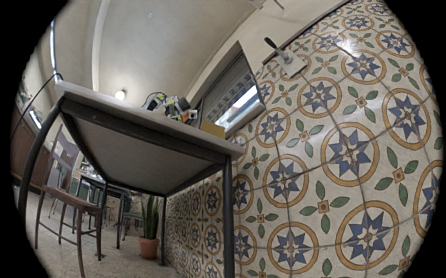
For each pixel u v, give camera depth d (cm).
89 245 53.0
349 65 21.8
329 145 26.2
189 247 67.4
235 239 41.7
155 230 110.9
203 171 56.5
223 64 145.9
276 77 49.1
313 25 33.5
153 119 29.4
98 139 34.1
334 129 25.7
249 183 46.0
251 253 33.9
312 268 17.9
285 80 44.3
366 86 17.7
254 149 49.2
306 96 35.0
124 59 164.8
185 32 149.4
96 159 49.3
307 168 30.0
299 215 27.4
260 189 41.1
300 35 40.4
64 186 175.1
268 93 51.1
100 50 124.6
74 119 22.9
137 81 217.9
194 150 38.1
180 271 68.3
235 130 62.8
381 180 13.0
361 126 19.3
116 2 57.3
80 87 16.7
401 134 9.5
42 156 75.7
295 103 38.3
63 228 44.3
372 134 16.6
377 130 15.5
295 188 31.2
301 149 33.1
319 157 27.9
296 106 37.8
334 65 26.5
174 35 150.8
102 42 112.4
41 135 8.3
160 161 50.1
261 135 48.2
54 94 134.5
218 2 107.4
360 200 16.2
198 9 115.8
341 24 20.8
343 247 14.9
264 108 50.3
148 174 65.0
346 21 18.2
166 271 67.8
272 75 51.7
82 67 132.6
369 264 7.4
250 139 52.8
